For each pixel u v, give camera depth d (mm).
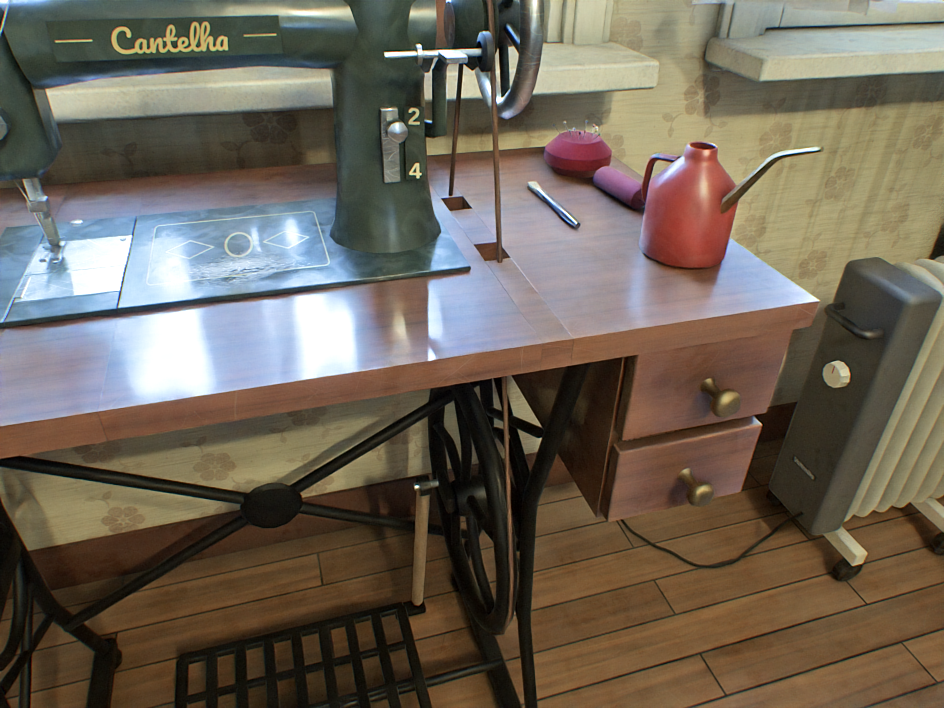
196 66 518
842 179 1252
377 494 1323
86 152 875
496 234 604
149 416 445
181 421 453
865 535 1361
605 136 1072
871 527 1379
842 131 1195
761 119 1136
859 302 1054
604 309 548
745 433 642
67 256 593
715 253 604
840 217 1299
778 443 1581
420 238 622
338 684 1088
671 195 583
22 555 817
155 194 724
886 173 1274
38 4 473
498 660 1039
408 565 1280
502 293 566
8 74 480
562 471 1440
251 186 748
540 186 766
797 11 1087
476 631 1124
